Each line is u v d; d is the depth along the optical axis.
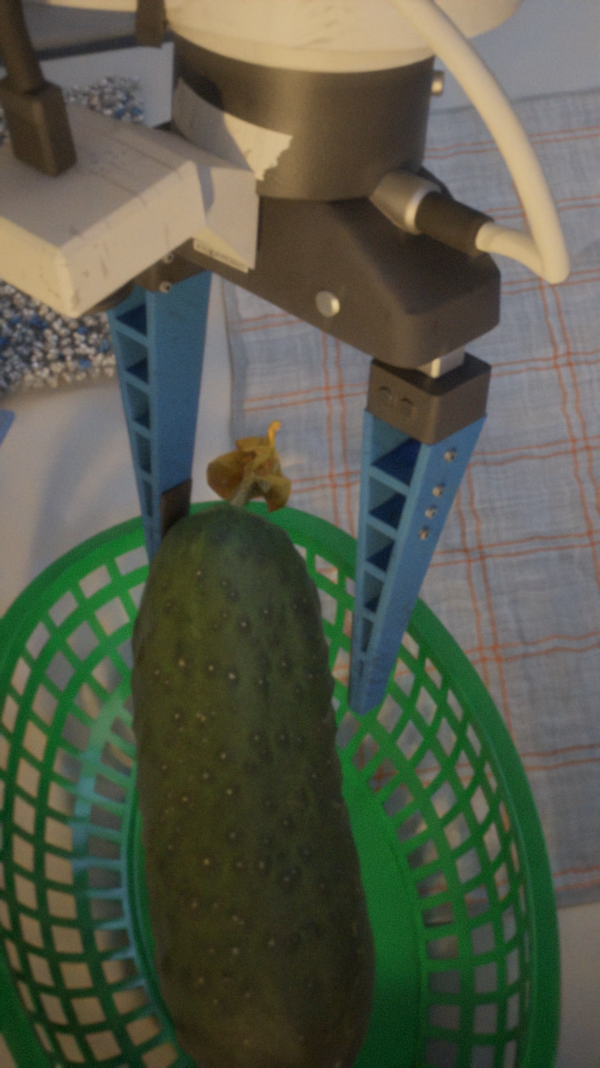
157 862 0.445
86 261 0.359
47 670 0.679
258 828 0.441
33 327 0.796
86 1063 0.555
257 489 0.505
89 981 0.599
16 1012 0.539
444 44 0.340
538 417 0.735
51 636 0.643
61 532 0.721
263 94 0.388
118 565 0.708
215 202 0.388
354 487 0.720
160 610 0.468
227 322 0.787
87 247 0.358
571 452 0.721
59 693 0.642
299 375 0.760
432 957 0.593
